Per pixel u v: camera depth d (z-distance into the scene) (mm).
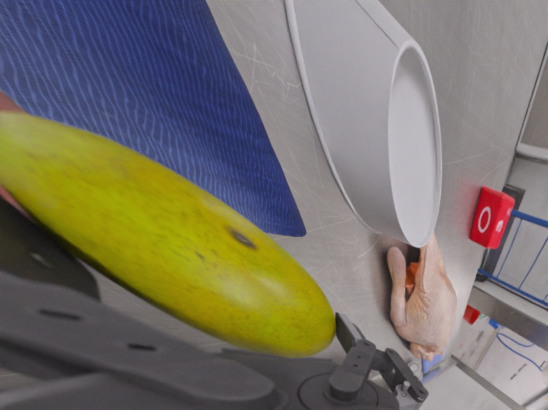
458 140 239
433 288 264
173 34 122
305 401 54
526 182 1222
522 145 1129
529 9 238
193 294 65
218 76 129
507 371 4481
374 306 285
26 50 115
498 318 1476
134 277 63
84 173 57
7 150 56
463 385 690
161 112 129
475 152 263
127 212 58
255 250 71
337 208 188
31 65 116
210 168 141
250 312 72
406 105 136
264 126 143
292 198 160
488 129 261
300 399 54
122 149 63
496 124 267
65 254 66
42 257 59
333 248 202
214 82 129
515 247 1405
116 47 121
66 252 67
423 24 181
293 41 143
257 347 84
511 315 1384
